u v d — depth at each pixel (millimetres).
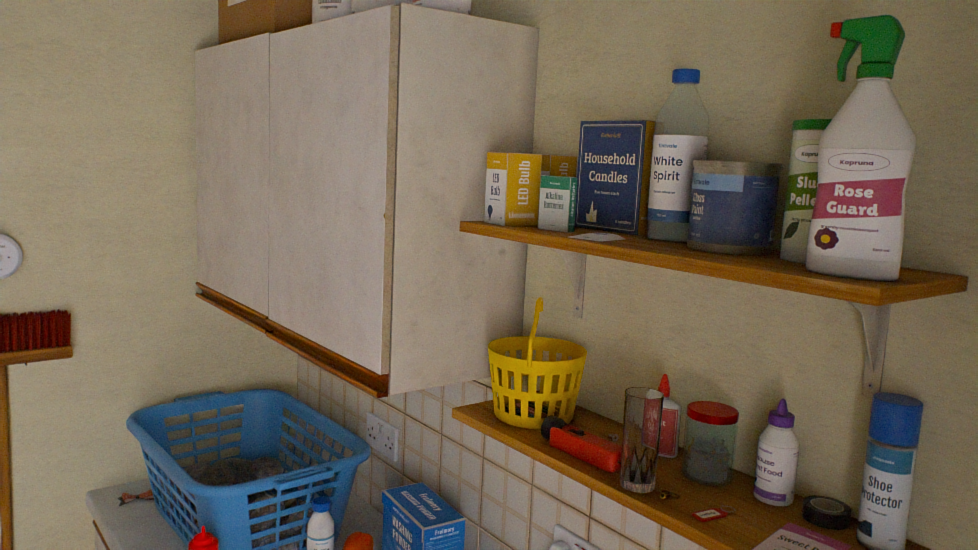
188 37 2025
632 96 1244
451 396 1692
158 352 2094
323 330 1479
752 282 852
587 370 1359
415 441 1823
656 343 1231
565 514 1416
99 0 1889
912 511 932
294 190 1552
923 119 898
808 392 1029
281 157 1595
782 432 1001
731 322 1118
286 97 1558
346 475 1747
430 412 1764
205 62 1939
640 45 1226
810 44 1002
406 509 1567
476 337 1427
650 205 1107
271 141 1632
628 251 993
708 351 1153
